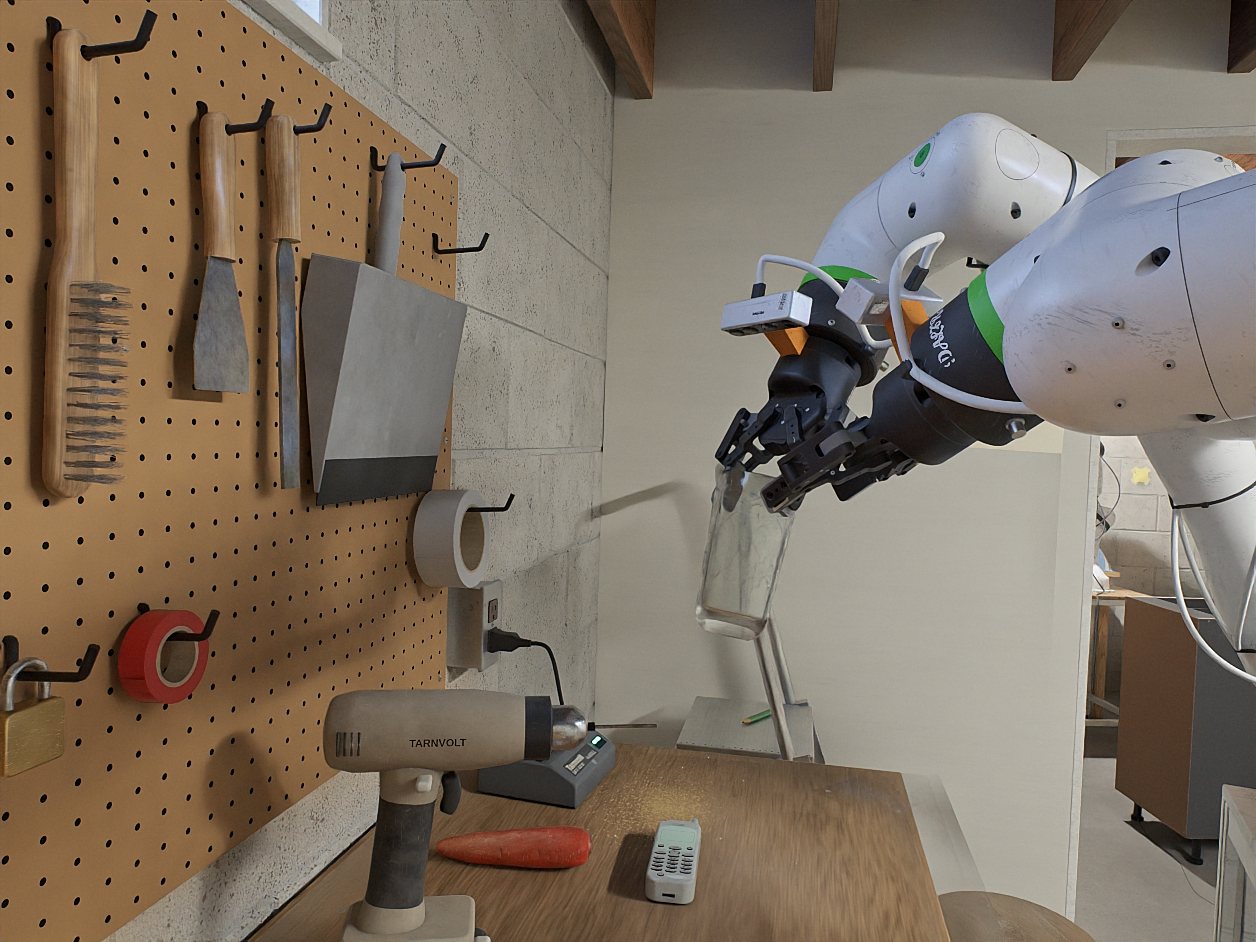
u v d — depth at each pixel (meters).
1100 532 4.076
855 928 0.799
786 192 1.944
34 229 0.502
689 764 1.187
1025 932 1.603
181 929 0.684
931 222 0.730
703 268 1.985
